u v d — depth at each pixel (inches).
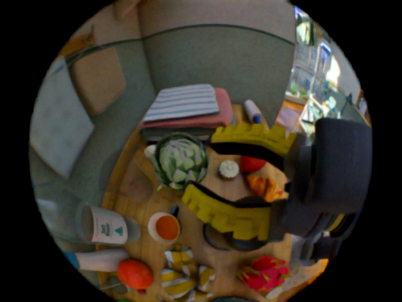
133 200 9.30
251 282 2.52
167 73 15.05
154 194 9.77
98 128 7.47
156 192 9.90
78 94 3.46
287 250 4.65
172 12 5.65
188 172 6.41
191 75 15.35
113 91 6.65
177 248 6.44
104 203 7.20
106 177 8.67
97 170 7.46
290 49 7.41
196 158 6.42
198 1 3.98
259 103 17.83
